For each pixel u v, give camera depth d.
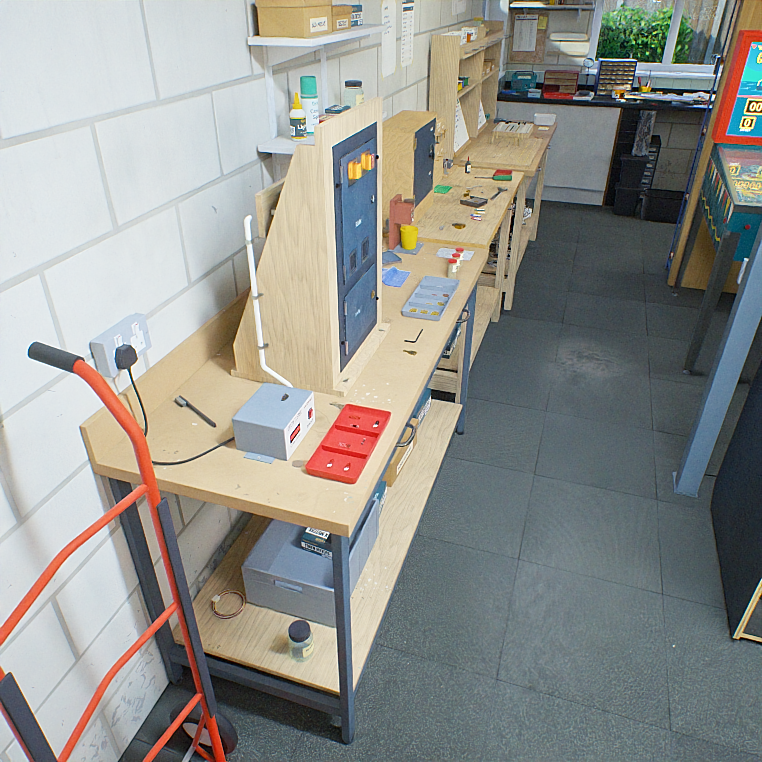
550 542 2.411
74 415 1.347
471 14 4.303
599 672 1.960
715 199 3.415
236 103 1.735
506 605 2.169
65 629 1.438
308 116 1.933
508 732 1.804
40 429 1.263
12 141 1.092
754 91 3.462
